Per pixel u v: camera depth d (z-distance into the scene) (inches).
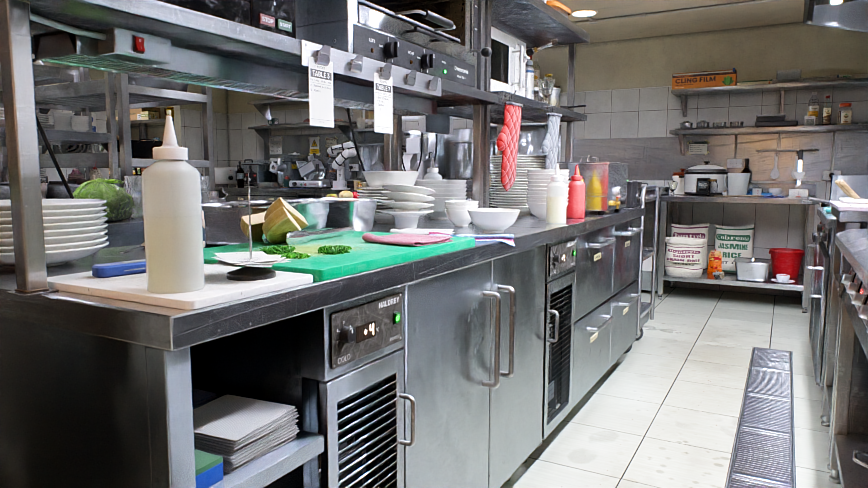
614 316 116.86
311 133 302.16
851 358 80.93
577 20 199.67
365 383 46.87
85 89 126.30
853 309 68.30
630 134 230.31
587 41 120.86
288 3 52.91
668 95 222.72
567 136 124.36
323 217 67.11
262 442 39.59
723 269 209.37
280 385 44.77
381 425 49.22
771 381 124.41
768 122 198.77
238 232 58.39
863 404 81.87
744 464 89.22
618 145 232.75
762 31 206.88
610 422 103.47
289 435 41.84
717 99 215.23
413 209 79.41
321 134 298.80
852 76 187.37
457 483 61.75
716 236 210.54
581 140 239.24
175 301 32.37
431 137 270.15
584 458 90.38
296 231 54.65
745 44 209.63
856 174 198.06
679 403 112.12
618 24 204.92
